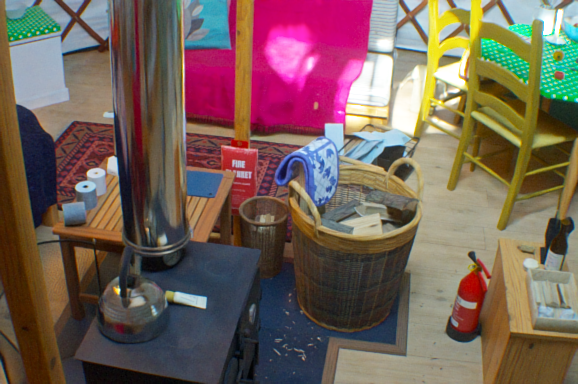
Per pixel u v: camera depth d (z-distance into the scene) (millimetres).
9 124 979
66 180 3641
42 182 3099
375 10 4299
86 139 4022
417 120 4110
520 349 2280
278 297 2944
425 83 3970
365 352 2705
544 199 3703
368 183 2890
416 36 5371
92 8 5015
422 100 4029
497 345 2425
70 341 2651
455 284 3073
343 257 2534
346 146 4086
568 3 4699
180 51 1820
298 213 2580
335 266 2716
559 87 3091
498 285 2581
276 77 3964
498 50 3412
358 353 2699
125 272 1785
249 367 2292
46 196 3164
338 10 4324
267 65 4076
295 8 4358
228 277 2128
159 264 2138
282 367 2608
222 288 2084
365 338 2757
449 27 5259
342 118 4010
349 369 2625
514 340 2264
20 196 1043
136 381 1846
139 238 2059
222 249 2243
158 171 1941
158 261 2132
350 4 4305
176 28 1770
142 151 1901
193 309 1999
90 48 5195
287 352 2676
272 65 4079
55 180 3190
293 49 4312
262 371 2586
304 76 3955
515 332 2235
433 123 4038
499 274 2592
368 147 3643
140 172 1937
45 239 3210
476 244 3332
